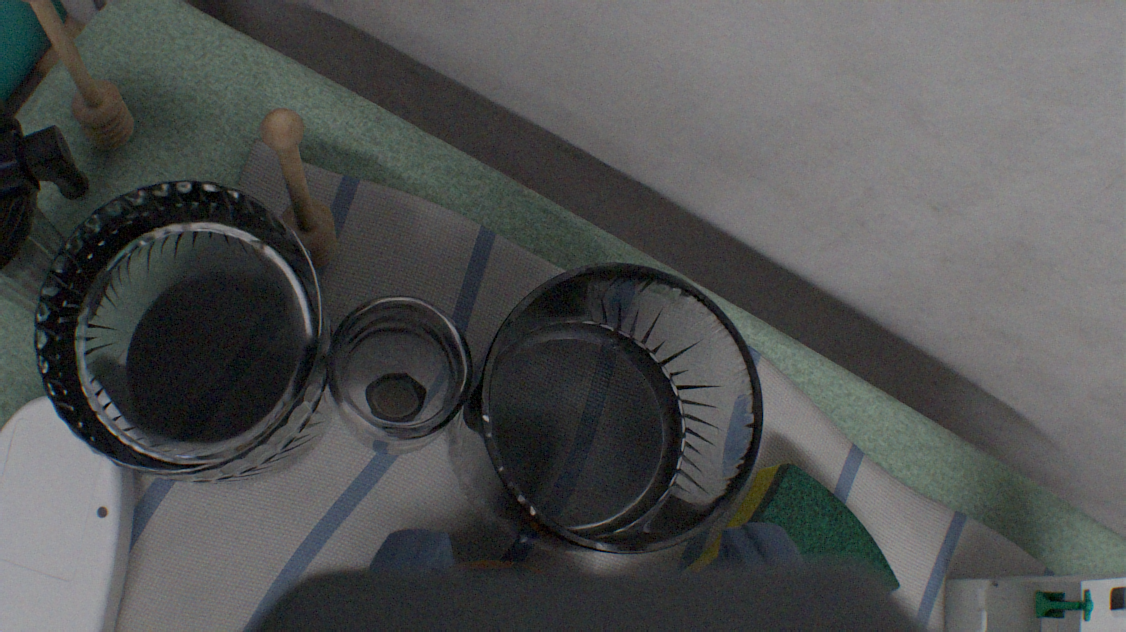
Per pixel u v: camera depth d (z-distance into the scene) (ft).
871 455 1.166
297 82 1.129
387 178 1.121
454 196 1.134
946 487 1.179
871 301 1.833
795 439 1.145
